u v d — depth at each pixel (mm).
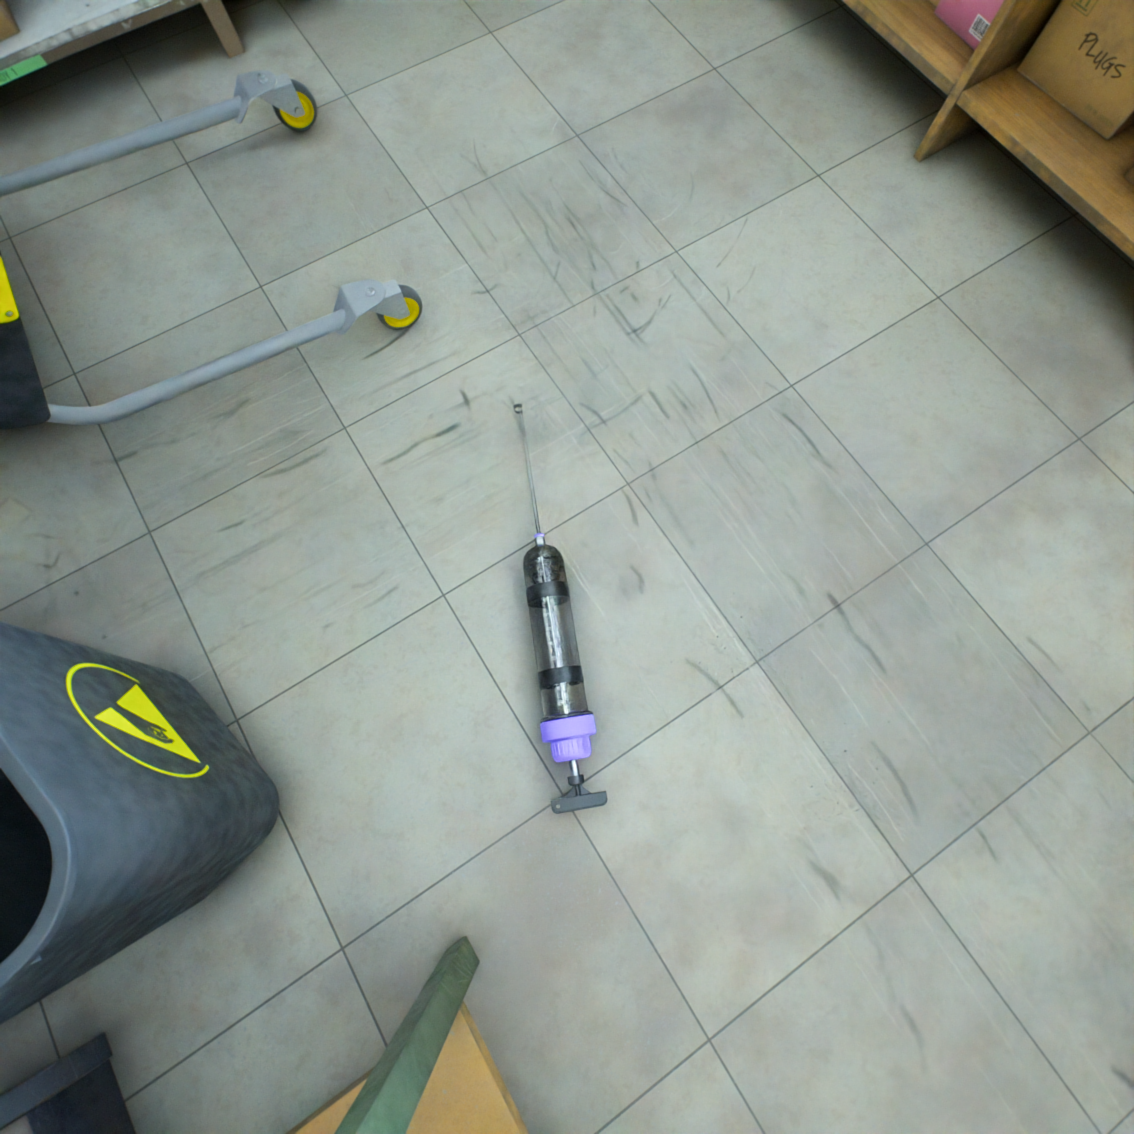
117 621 810
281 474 876
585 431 900
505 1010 682
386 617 815
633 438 898
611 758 764
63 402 907
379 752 763
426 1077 458
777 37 1152
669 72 1123
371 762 760
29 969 411
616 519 859
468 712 779
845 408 916
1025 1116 659
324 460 883
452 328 952
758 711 783
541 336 949
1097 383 933
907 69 1129
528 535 851
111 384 917
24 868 615
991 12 928
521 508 863
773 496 872
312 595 823
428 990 569
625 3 1176
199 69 1113
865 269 994
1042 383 932
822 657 804
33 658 529
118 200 1021
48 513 854
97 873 419
